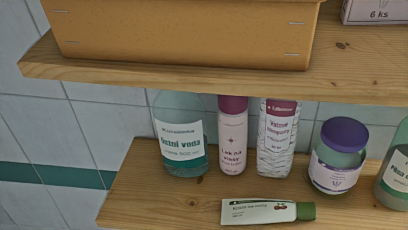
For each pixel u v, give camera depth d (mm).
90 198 934
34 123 761
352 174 584
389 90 357
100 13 358
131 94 670
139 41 374
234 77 375
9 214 1038
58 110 725
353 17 438
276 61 374
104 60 396
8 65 663
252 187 650
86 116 727
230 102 546
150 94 663
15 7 581
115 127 738
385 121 635
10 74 677
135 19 358
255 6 336
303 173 672
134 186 655
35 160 850
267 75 376
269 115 566
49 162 849
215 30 357
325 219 604
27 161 857
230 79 372
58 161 842
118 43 379
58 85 679
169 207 622
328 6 479
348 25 444
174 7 345
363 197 634
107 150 792
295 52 365
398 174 564
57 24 372
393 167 566
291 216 580
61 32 378
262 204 594
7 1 576
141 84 389
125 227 608
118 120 722
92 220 1010
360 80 368
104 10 355
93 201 942
